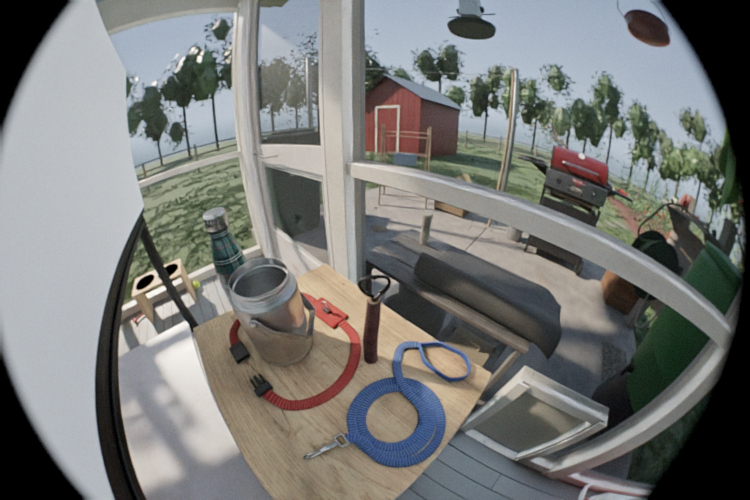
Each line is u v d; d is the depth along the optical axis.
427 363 0.354
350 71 0.470
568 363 0.766
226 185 4.670
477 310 0.593
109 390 0.092
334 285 0.566
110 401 0.082
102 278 0.171
